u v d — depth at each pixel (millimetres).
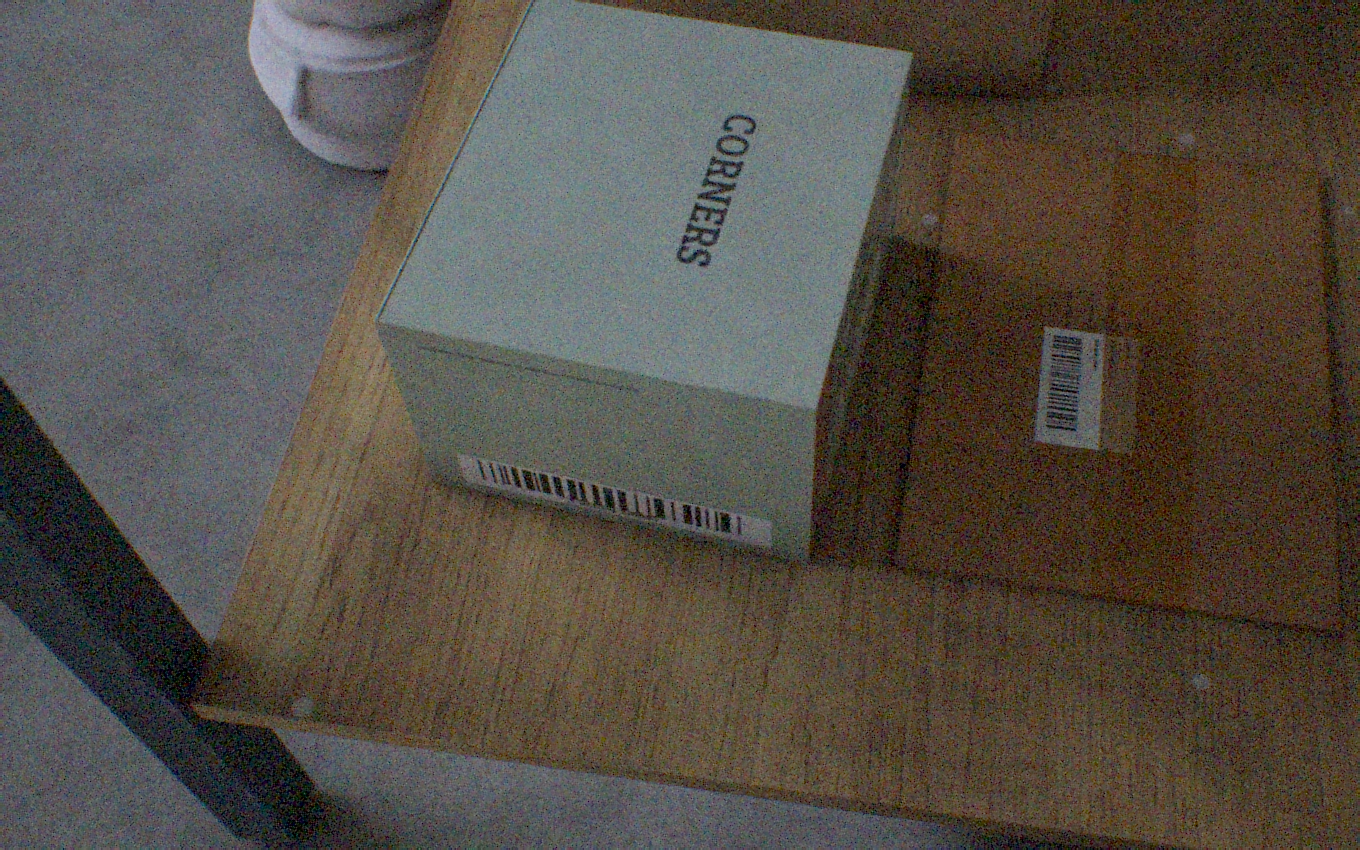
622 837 868
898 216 842
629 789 884
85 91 1247
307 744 909
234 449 1035
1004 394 765
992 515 725
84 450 1040
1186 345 777
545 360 627
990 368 774
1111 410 756
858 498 738
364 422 777
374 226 854
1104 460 740
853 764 661
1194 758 656
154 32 1285
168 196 1174
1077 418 754
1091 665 683
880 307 805
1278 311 787
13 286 1128
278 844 874
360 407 782
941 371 775
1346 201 834
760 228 658
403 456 764
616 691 685
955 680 681
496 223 666
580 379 632
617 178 678
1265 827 637
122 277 1129
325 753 905
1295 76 891
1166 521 719
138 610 641
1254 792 646
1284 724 663
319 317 1098
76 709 929
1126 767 655
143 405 1060
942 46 861
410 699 687
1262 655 682
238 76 1249
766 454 642
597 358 621
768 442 633
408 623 710
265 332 1093
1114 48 911
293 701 689
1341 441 745
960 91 889
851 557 720
